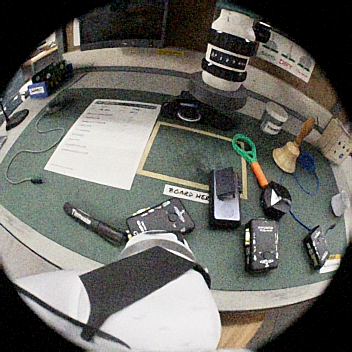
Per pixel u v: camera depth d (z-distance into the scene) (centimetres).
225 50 15.9
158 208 27.2
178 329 5.5
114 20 32.4
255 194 33.3
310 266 24.4
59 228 25.5
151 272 9.4
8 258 81.8
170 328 5.5
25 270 82.5
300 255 26.1
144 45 41.0
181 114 41.0
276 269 24.7
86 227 26.5
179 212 27.0
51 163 32.5
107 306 6.3
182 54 55.0
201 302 7.2
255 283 23.4
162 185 32.4
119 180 31.9
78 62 61.1
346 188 39.5
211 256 26.1
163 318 6.0
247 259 25.0
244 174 35.7
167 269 9.8
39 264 89.4
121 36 38.2
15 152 33.4
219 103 21.2
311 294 20.7
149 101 47.0
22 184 28.8
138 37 38.5
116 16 31.1
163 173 33.8
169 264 10.3
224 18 12.6
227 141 40.7
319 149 47.6
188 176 34.0
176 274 9.2
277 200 30.9
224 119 41.1
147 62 60.7
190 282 8.9
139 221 25.6
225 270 24.8
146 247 12.9
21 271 80.6
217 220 27.2
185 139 39.4
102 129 39.1
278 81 52.0
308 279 22.7
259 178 34.1
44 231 24.6
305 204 33.1
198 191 32.4
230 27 12.8
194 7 36.9
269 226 26.7
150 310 6.4
